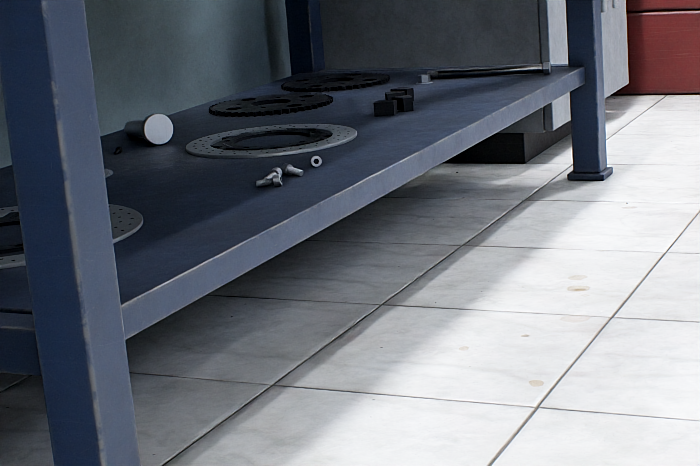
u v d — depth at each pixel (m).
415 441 1.296
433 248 2.005
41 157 1.003
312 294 1.818
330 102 2.139
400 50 2.617
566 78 2.240
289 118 2.019
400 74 2.427
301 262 1.987
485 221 2.145
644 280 1.757
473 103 2.020
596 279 1.780
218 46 2.431
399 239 2.075
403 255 1.979
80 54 1.010
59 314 1.033
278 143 1.810
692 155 2.525
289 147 1.749
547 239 2.003
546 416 1.330
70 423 1.055
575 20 2.327
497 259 1.916
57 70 0.985
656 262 1.840
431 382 1.450
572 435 1.279
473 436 1.296
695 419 1.292
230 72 2.472
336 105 2.112
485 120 1.885
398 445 1.289
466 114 1.923
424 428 1.326
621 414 1.322
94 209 1.032
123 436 1.074
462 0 2.540
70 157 1.003
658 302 1.661
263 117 2.050
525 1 2.490
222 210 1.427
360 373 1.496
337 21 2.658
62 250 1.016
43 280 1.031
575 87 2.291
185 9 2.328
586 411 1.337
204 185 1.567
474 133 1.846
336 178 1.546
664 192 2.244
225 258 1.251
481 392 1.409
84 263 1.022
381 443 1.297
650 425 1.287
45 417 1.438
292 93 2.291
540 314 1.652
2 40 0.992
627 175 2.397
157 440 1.350
